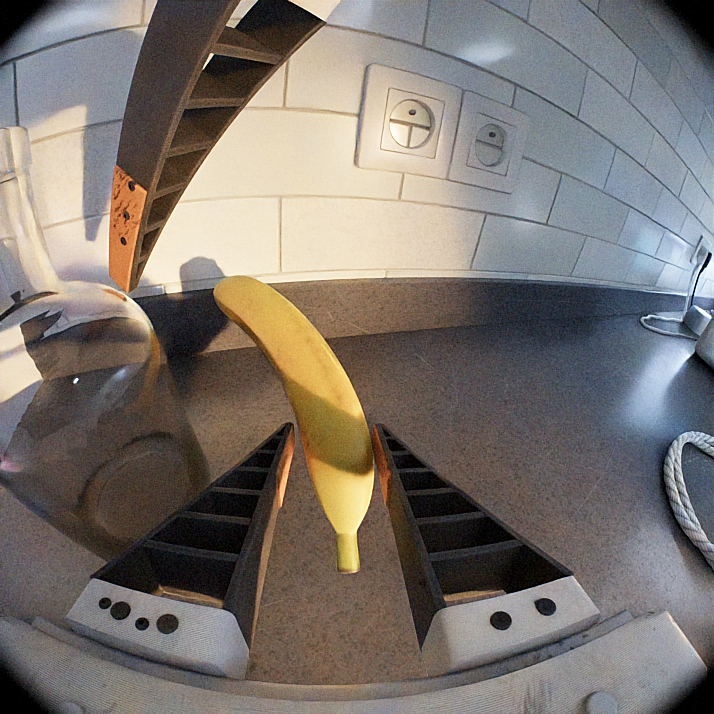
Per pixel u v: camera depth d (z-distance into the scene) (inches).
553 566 2.16
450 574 2.52
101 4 2.87
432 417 9.25
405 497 3.47
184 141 2.35
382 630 4.58
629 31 5.80
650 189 12.32
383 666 4.00
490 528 2.97
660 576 4.85
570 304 15.78
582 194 11.35
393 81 6.64
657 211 13.77
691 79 7.36
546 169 10.05
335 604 4.94
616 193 11.84
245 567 2.26
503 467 7.96
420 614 2.23
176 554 2.26
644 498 6.98
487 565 2.54
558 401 10.43
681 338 18.66
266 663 3.82
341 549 4.62
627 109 8.62
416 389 10.17
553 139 9.18
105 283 7.78
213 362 10.02
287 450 4.81
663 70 7.11
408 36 5.94
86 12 2.82
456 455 8.20
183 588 2.38
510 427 9.20
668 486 7.01
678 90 7.93
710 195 14.76
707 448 8.27
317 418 5.15
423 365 11.22
